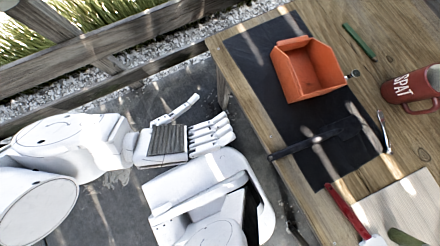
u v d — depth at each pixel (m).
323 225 0.352
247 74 0.410
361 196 0.365
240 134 1.140
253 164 1.105
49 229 0.177
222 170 0.729
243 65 0.414
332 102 0.403
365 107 0.404
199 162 0.732
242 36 0.429
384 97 0.404
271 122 0.390
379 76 0.421
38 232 0.166
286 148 0.370
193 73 1.212
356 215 0.356
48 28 0.558
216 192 0.659
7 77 0.624
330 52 0.348
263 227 0.691
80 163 0.210
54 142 0.180
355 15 0.453
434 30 0.452
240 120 1.158
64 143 0.182
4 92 0.678
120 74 0.927
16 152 0.188
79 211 1.019
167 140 0.251
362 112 0.401
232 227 0.313
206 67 1.224
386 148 0.381
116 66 0.880
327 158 0.378
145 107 1.154
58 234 0.993
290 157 0.376
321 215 0.355
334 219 0.355
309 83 0.405
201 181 0.717
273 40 0.429
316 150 0.380
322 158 0.377
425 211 0.361
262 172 1.098
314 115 0.395
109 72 0.898
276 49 0.377
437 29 0.453
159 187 0.707
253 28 0.434
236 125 1.151
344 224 0.354
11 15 0.481
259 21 0.440
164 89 1.182
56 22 0.554
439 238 0.351
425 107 0.410
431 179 0.374
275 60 0.397
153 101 1.163
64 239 0.989
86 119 0.218
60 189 0.182
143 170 1.076
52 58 0.638
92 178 0.235
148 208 1.035
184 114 1.153
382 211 0.358
